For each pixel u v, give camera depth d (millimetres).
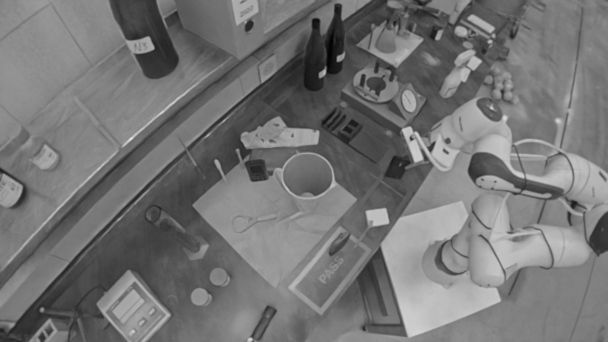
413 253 1019
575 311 1496
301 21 1072
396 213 952
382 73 1142
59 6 432
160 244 915
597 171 555
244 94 1014
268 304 829
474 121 608
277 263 886
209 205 977
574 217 647
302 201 804
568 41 2866
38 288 684
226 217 957
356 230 930
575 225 626
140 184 847
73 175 471
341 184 1006
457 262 794
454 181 1989
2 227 421
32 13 398
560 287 1585
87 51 536
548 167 619
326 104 1168
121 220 905
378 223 923
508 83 2372
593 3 3495
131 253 899
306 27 1055
